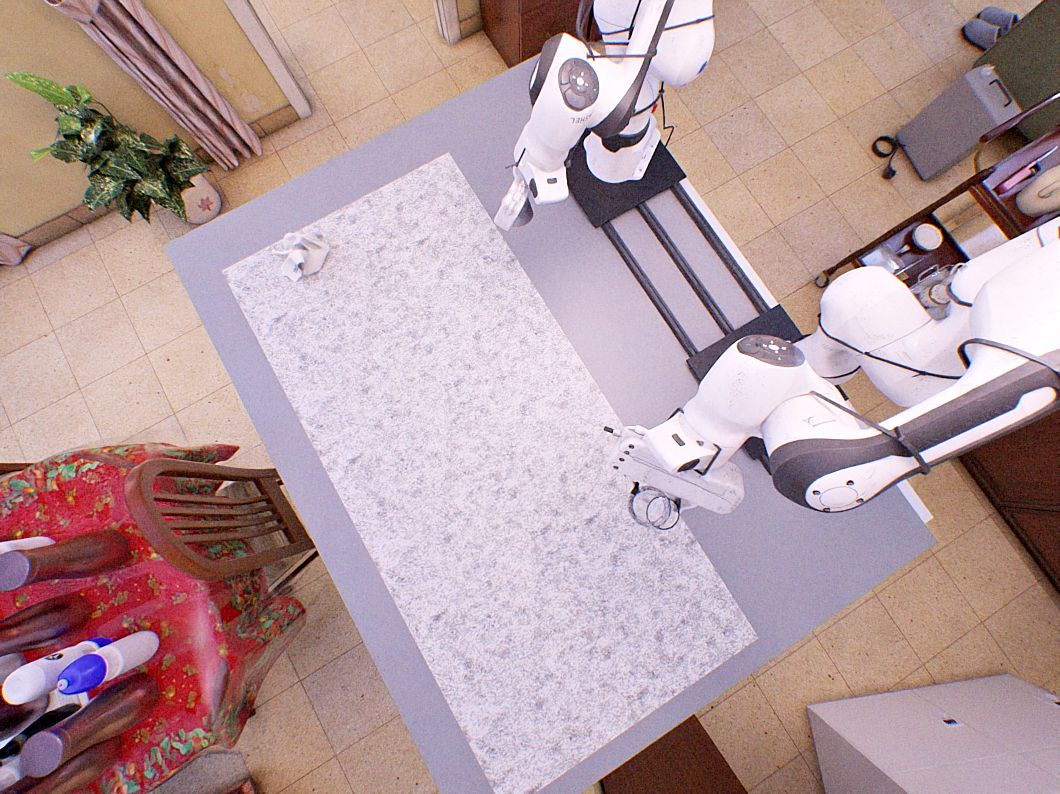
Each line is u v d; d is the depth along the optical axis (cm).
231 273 104.1
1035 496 158.9
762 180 203.8
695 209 106.4
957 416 35.4
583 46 62.7
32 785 79.7
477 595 92.9
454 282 104.4
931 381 60.3
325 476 96.9
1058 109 179.0
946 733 143.4
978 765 129.1
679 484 60.5
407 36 214.6
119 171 155.6
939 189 204.0
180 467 96.6
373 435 98.2
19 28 134.3
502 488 96.6
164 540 77.1
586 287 104.8
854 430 40.9
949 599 174.2
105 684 97.0
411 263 105.0
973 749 135.3
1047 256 35.3
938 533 178.3
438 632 91.6
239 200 199.3
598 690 90.1
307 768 162.0
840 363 74.5
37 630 89.0
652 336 103.0
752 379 44.6
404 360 101.1
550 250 106.2
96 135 140.2
